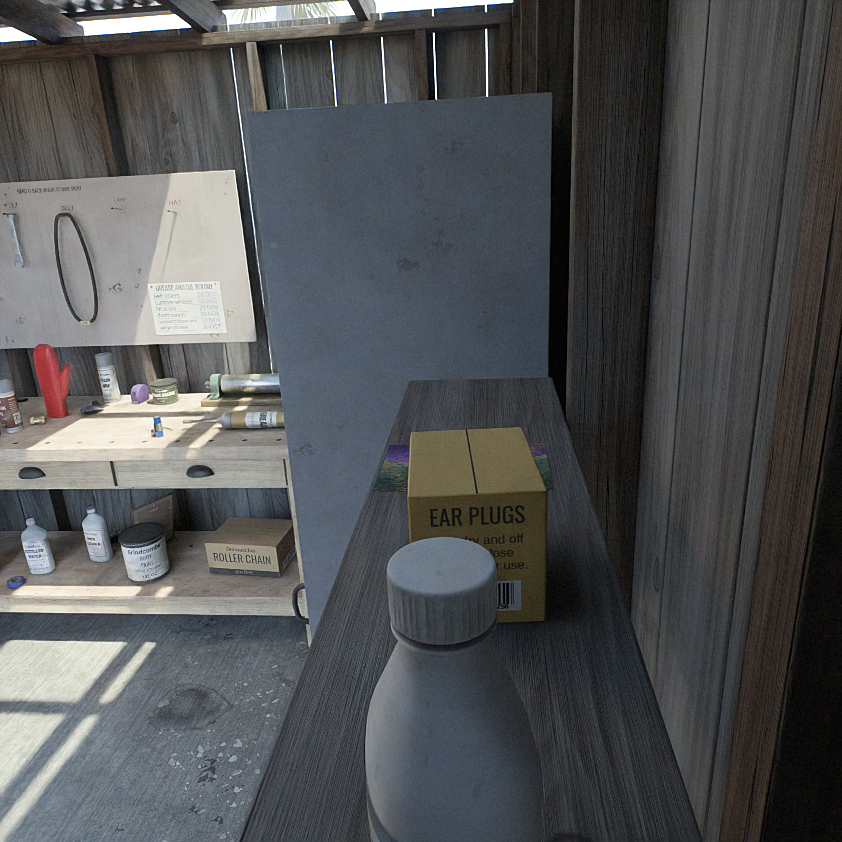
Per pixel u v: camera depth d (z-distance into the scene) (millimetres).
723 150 533
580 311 794
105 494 3215
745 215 490
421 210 1035
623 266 773
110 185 2625
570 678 415
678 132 657
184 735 2244
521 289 1061
